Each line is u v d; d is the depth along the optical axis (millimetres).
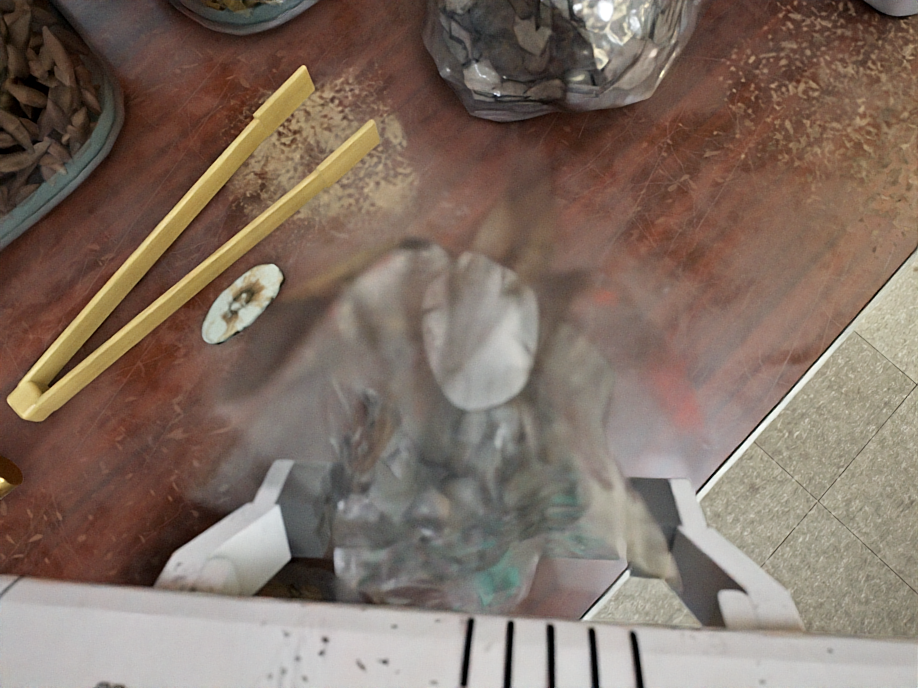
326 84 321
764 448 1130
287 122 316
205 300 291
